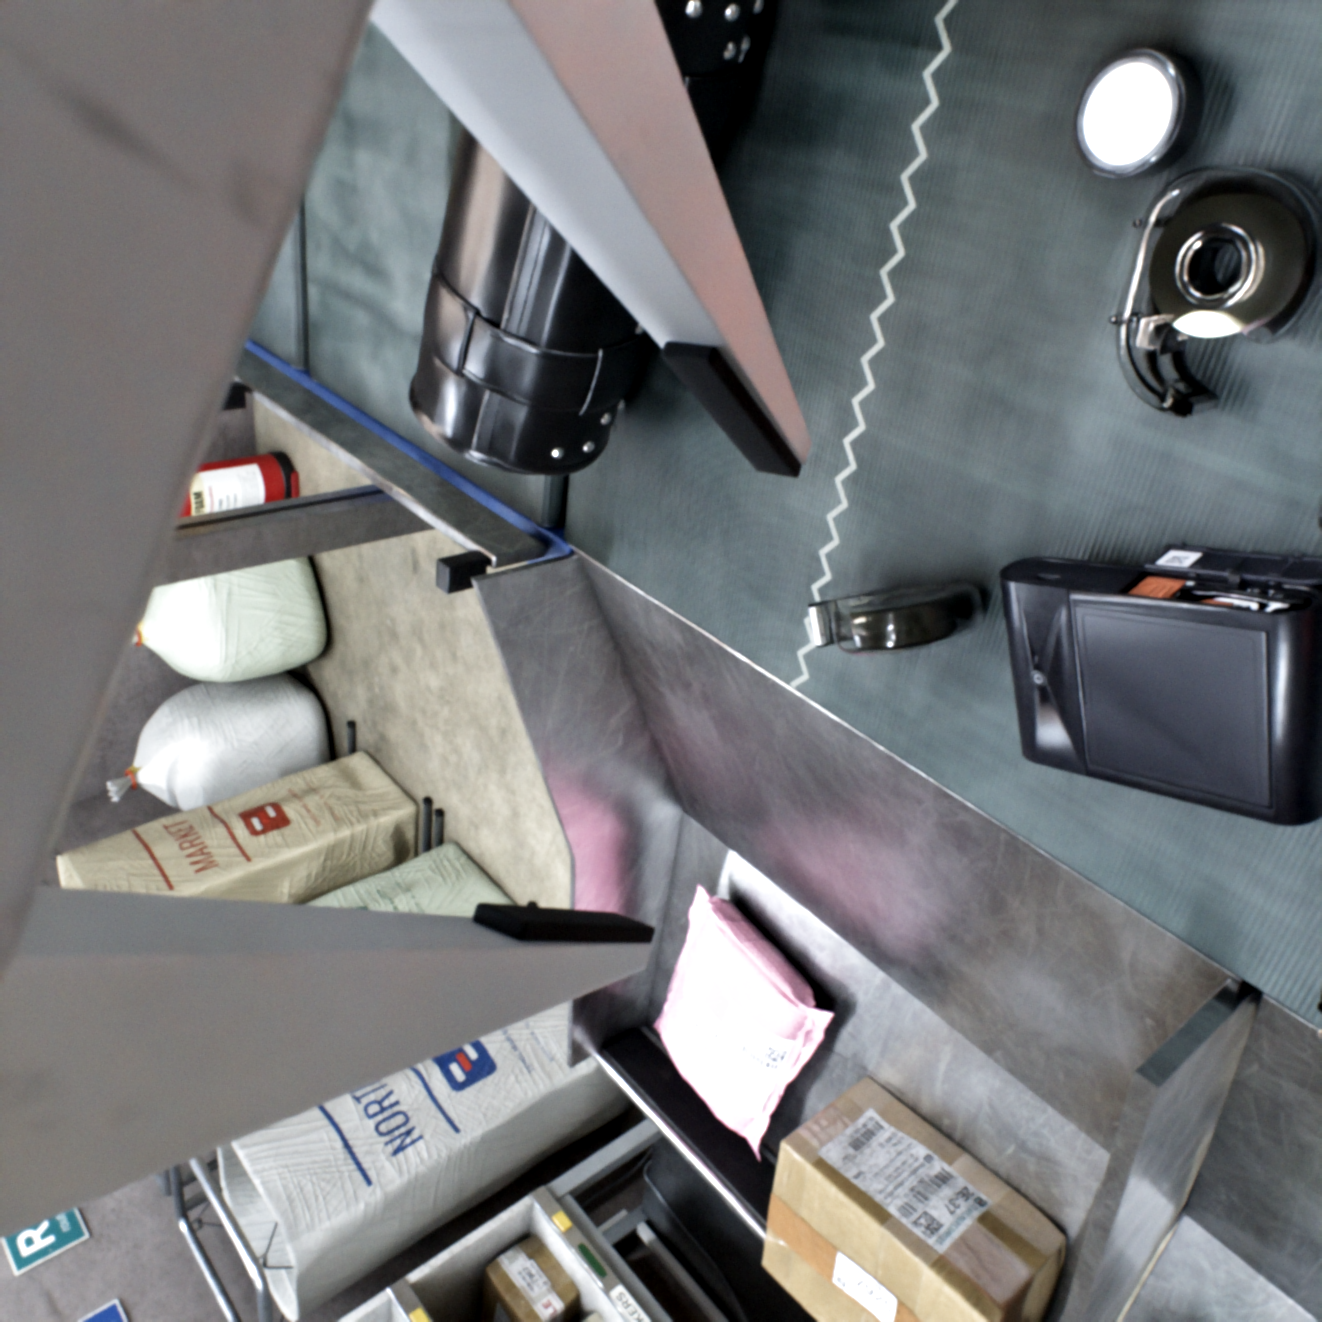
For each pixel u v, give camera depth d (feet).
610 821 3.588
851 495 2.185
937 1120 3.280
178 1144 0.232
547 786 3.315
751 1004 3.570
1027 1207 3.069
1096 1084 2.610
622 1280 6.662
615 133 0.286
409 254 3.158
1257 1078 2.018
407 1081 7.570
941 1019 3.167
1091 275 1.725
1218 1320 2.724
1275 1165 2.186
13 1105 0.193
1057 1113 2.939
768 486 2.345
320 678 11.202
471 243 2.098
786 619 2.402
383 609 9.762
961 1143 3.230
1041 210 1.759
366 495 3.394
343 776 10.402
